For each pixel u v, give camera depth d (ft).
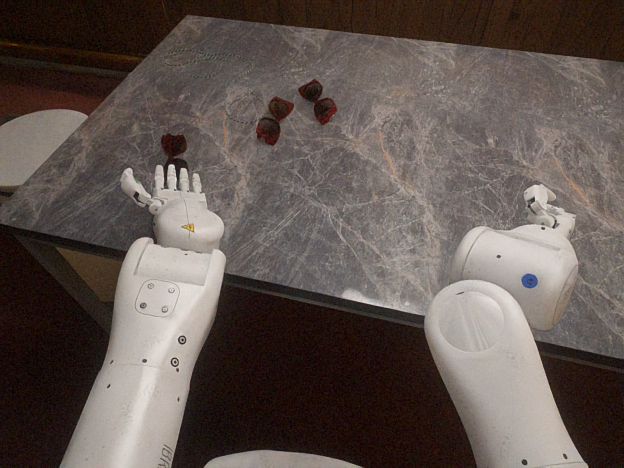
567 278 1.150
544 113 3.024
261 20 6.412
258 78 3.368
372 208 2.464
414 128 2.934
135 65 7.641
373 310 2.106
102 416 1.023
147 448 1.009
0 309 4.694
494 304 1.140
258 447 3.772
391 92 3.218
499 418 1.020
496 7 5.500
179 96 3.222
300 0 6.083
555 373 4.158
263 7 6.248
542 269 1.171
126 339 1.177
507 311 1.115
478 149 2.784
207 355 4.323
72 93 7.404
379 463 3.678
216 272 1.373
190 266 1.378
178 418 1.130
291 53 3.611
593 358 1.931
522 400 1.017
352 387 4.097
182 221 1.541
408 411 3.950
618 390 4.046
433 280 2.145
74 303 4.730
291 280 2.157
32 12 7.355
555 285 1.134
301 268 2.203
